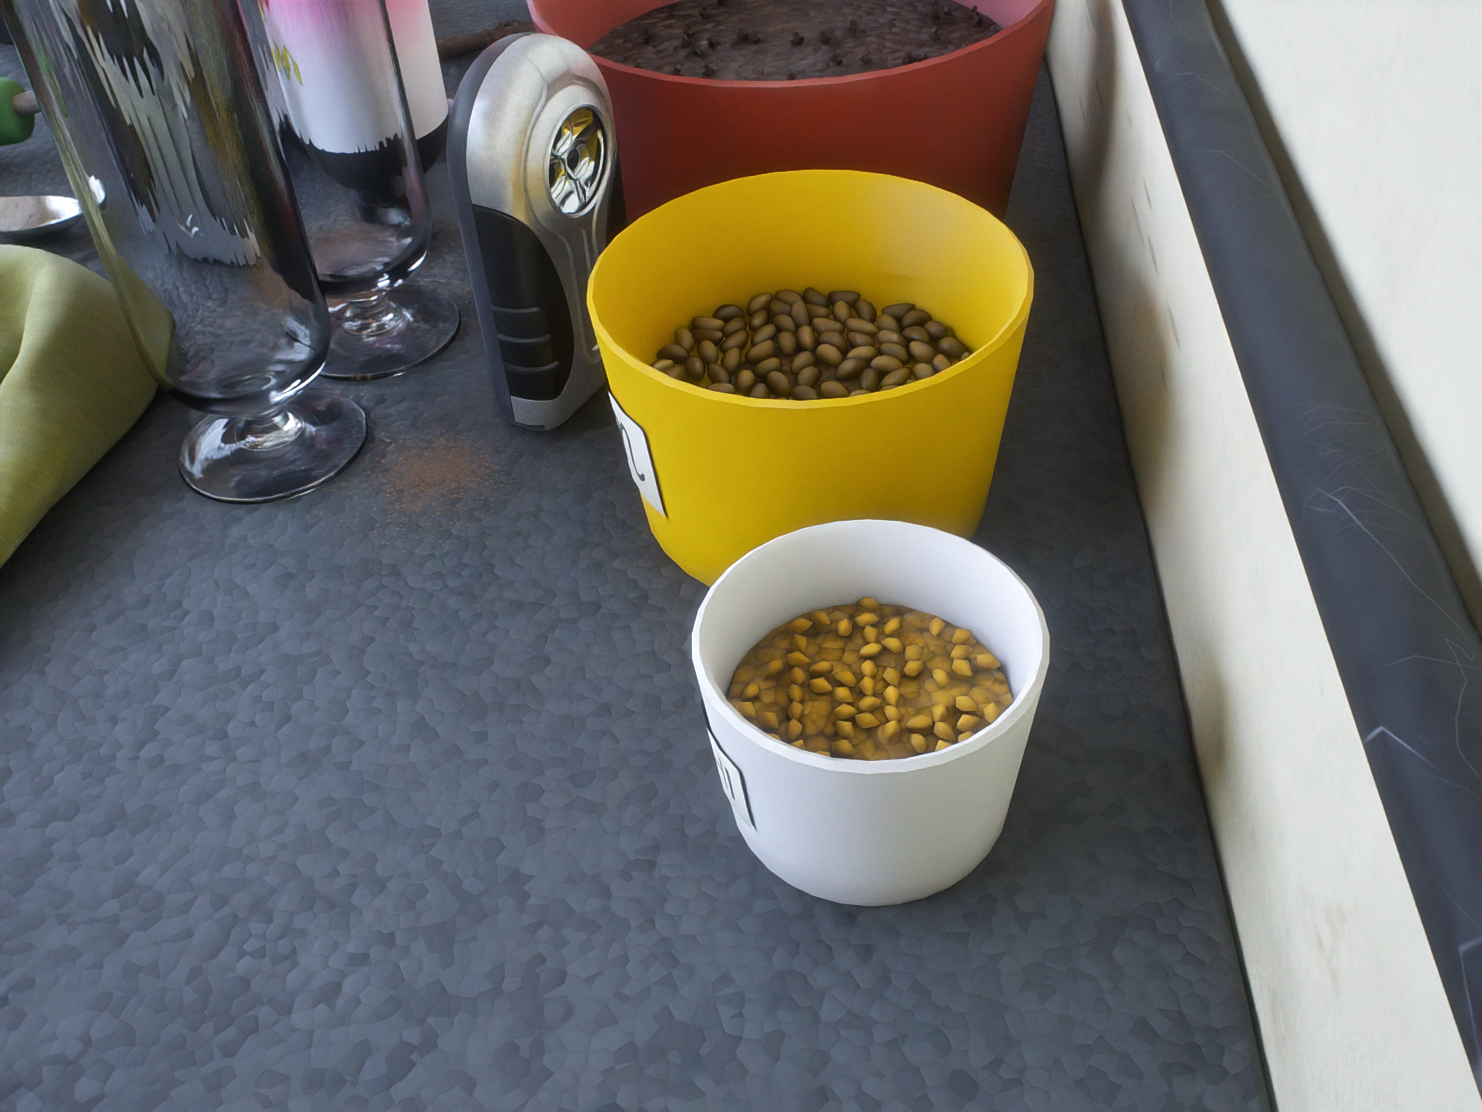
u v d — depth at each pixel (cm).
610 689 35.8
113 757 35.1
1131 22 32.0
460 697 35.9
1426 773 15.7
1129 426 42.4
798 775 27.6
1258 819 28.5
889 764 27.0
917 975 29.5
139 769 34.8
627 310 38.4
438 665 36.8
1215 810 32.0
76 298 45.5
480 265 39.7
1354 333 22.9
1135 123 41.6
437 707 35.7
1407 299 20.7
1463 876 14.7
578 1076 28.3
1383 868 21.7
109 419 43.6
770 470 33.8
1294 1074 26.2
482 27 67.1
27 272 47.0
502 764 34.2
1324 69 24.5
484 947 30.5
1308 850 25.3
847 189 40.1
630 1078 28.2
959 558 31.6
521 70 37.3
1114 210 45.1
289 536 40.9
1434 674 16.4
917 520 35.8
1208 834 31.7
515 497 41.6
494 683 36.2
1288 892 26.5
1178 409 35.7
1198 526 33.6
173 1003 30.0
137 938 31.2
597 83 39.7
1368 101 22.4
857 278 41.3
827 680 31.2
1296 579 26.0
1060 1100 27.4
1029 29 43.6
